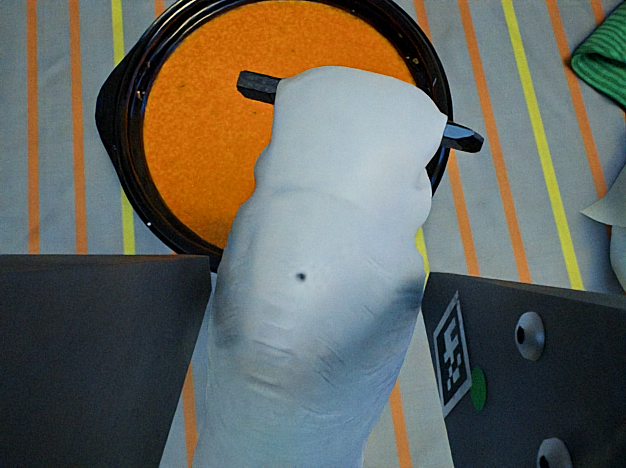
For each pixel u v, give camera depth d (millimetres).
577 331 50
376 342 100
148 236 302
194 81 271
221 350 99
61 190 310
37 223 306
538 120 314
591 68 316
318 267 88
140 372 70
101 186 310
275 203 95
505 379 67
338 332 91
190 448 276
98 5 338
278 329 86
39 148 316
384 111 97
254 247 94
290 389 91
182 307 91
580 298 54
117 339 60
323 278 88
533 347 58
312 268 88
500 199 303
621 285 275
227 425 108
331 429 104
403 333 111
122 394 63
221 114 266
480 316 78
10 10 338
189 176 259
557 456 51
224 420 108
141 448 72
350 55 272
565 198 302
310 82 103
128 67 258
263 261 90
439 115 103
